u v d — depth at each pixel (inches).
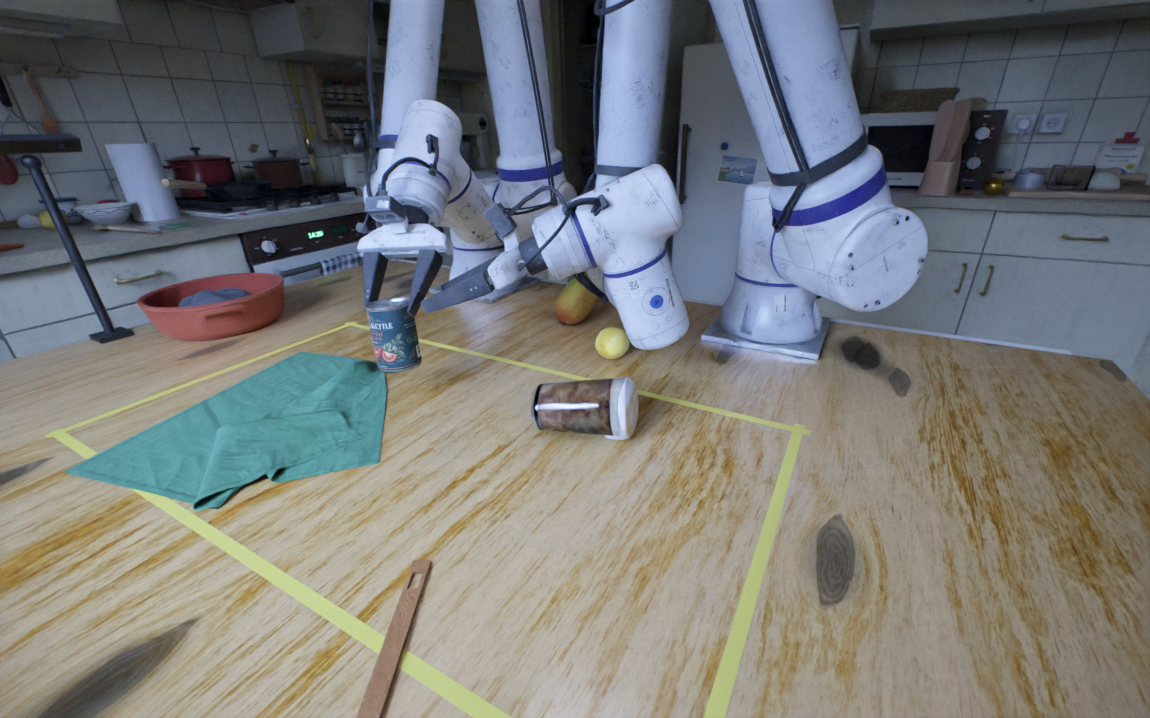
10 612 18.08
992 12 65.62
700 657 15.94
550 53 108.39
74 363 38.48
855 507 22.02
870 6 80.75
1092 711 14.22
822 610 17.39
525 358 37.37
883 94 75.78
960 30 74.08
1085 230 62.10
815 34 23.37
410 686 15.32
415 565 19.44
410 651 16.36
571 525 21.42
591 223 25.76
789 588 18.24
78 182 65.56
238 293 45.95
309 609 17.91
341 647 16.54
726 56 71.54
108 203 61.75
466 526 21.51
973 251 68.24
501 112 42.03
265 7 75.52
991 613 17.13
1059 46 72.44
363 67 90.59
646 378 33.91
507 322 44.57
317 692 15.22
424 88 37.27
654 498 22.86
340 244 76.92
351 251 76.90
